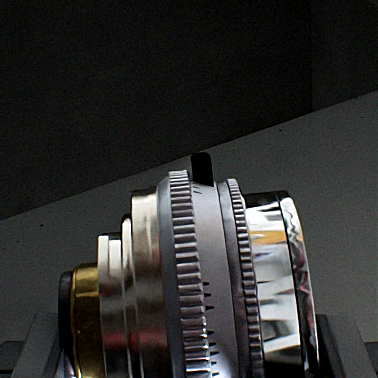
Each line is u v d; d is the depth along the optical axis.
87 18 1.056
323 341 0.143
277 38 1.199
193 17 1.122
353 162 0.502
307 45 1.228
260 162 0.514
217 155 0.527
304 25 1.209
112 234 0.149
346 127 0.538
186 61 1.150
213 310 0.128
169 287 0.129
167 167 0.522
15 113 1.075
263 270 0.133
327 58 1.202
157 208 0.139
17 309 0.423
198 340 0.126
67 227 0.480
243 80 1.208
